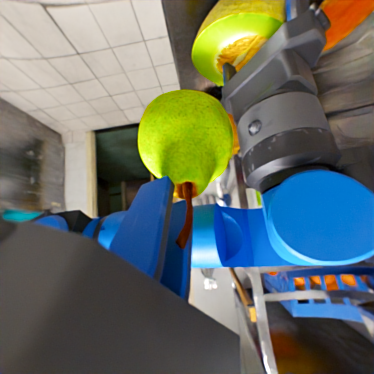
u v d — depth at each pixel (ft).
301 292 2.326
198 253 0.640
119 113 6.708
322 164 0.590
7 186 5.116
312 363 2.736
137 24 3.931
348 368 2.771
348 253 0.416
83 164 7.338
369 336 3.352
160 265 0.267
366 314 1.967
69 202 7.152
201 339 0.234
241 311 4.263
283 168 0.599
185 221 0.347
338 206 0.446
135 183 15.662
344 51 1.346
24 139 5.761
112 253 0.168
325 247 0.431
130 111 6.666
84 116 6.653
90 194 7.074
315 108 0.630
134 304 0.172
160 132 0.430
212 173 0.442
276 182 0.621
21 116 5.984
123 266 0.173
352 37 1.312
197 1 0.963
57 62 4.586
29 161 5.829
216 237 0.635
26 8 3.804
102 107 6.306
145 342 0.170
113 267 0.165
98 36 4.091
